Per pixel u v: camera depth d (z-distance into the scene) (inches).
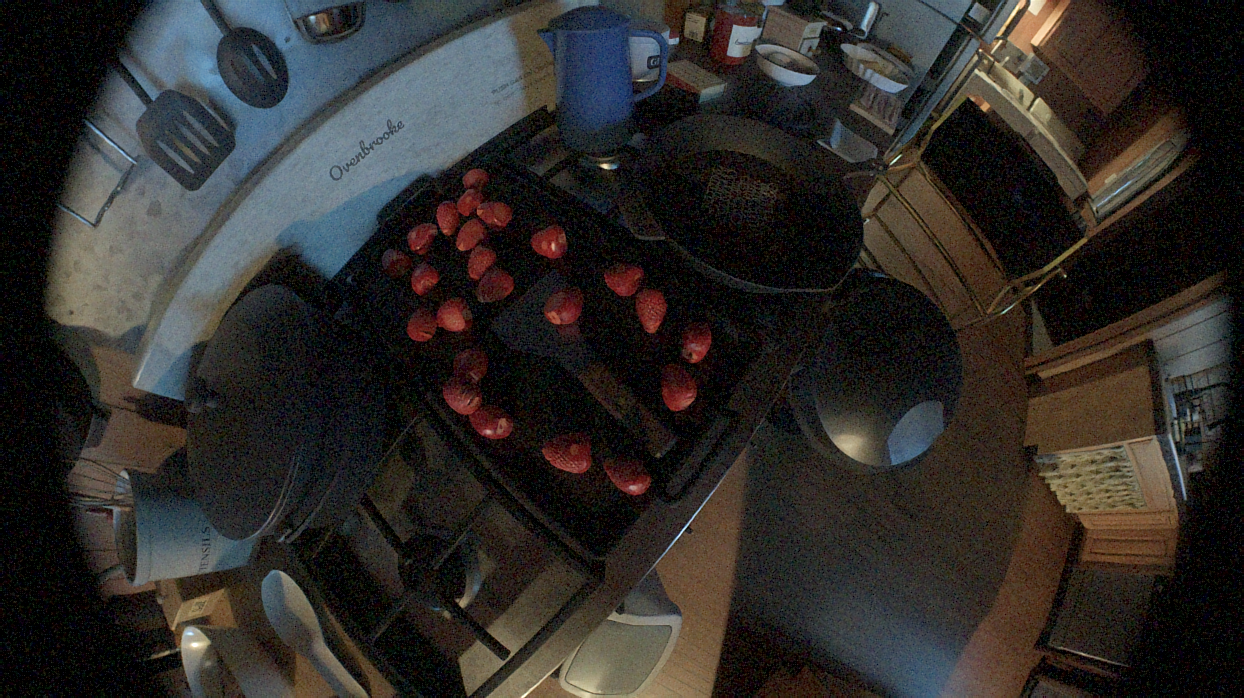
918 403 22.03
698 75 19.07
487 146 17.26
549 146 19.52
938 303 51.68
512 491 12.32
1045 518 37.87
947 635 31.73
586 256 14.70
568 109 14.59
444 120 13.69
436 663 8.99
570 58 11.82
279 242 9.60
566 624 10.39
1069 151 42.34
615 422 12.18
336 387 8.77
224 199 7.21
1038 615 28.17
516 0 12.97
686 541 41.11
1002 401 49.15
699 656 34.49
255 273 9.06
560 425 12.05
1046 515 38.12
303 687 5.78
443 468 12.43
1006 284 35.46
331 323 9.19
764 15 25.93
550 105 18.89
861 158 18.51
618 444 11.89
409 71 10.14
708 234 14.95
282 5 4.35
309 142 8.41
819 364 25.78
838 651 33.53
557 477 11.36
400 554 9.59
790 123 18.41
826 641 34.46
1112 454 21.60
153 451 6.07
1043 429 41.04
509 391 12.42
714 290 14.12
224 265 7.38
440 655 9.19
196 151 4.21
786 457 45.59
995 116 22.69
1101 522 25.38
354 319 14.71
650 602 24.42
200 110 3.55
